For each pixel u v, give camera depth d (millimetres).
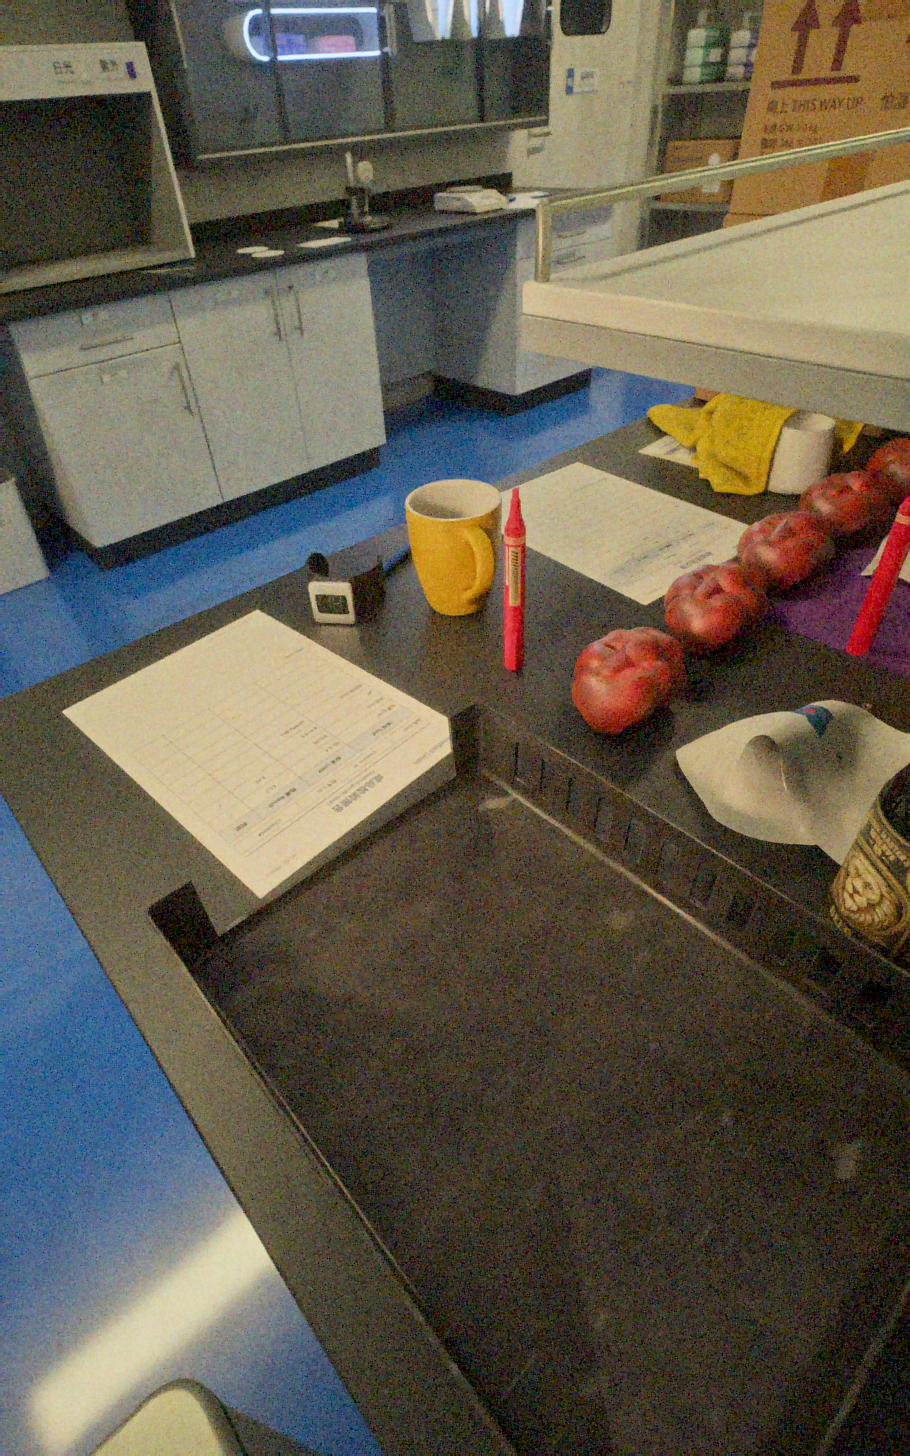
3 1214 1101
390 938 438
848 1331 272
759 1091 360
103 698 643
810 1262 307
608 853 469
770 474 853
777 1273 305
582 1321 297
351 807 526
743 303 286
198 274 2296
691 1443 269
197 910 416
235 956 435
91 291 2180
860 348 253
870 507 739
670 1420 274
